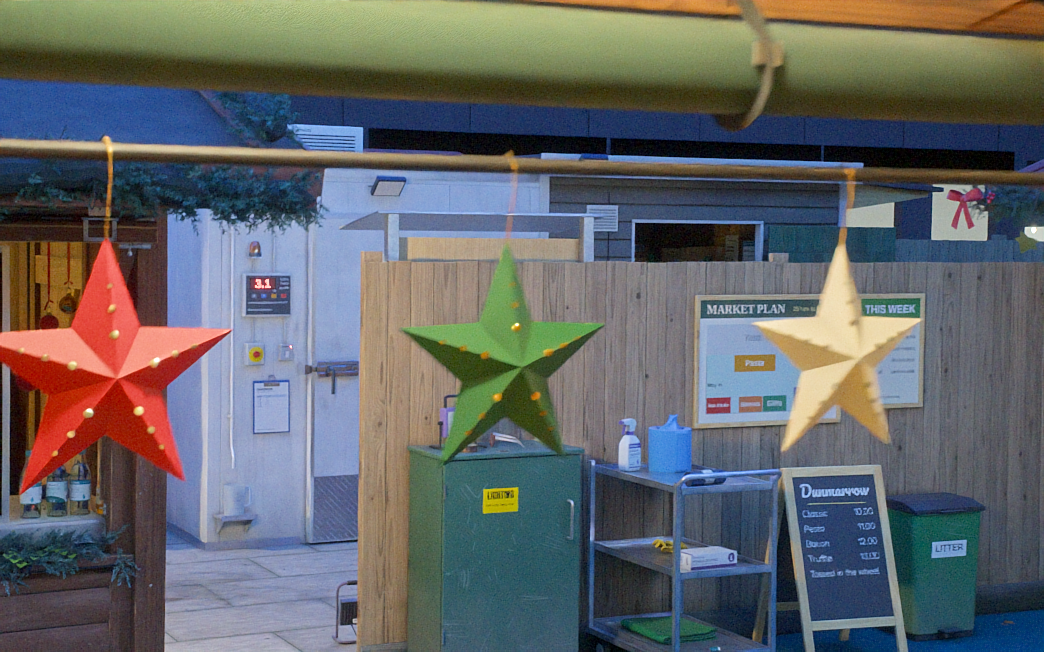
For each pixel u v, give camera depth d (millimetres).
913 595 8149
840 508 7773
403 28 1505
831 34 1732
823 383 1692
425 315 7343
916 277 8498
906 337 8473
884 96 1743
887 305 8413
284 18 1458
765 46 1662
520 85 1567
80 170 4361
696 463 7989
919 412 8547
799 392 1693
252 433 10276
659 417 7888
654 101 1639
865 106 1742
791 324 1681
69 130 4627
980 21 1865
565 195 11132
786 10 1755
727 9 1724
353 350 10441
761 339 8099
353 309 10428
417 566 7270
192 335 1426
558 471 7252
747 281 8064
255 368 10263
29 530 5334
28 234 4688
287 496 10393
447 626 7058
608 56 1594
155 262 5353
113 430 1396
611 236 11299
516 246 7682
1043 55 1835
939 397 8598
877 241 12031
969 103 1793
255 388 10252
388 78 1510
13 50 1367
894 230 12073
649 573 7905
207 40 1429
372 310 7235
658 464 7607
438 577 7075
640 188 11385
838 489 7792
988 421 8741
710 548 7337
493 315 1538
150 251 5344
